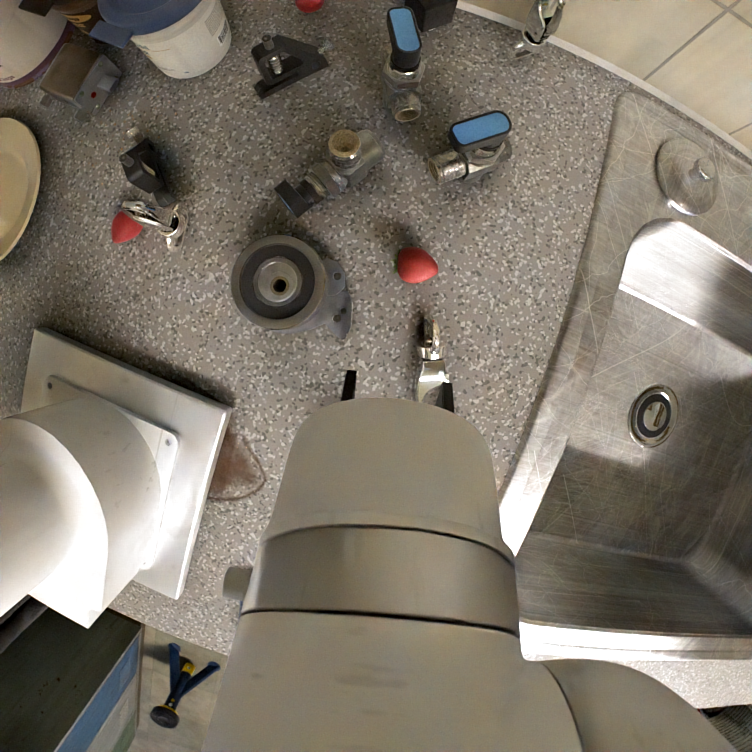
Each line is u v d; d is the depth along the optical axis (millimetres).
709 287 324
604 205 250
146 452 254
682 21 164
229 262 264
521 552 417
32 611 982
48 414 205
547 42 237
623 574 412
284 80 239
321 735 52
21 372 276
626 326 432
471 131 183
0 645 809
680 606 357
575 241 258
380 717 54
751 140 226
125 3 170
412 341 269
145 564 273
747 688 323
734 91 193
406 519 84
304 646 66
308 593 75
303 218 259
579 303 260
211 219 260
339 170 221
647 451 453
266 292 235
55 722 759
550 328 267
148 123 250
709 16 150
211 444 264
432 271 240
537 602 328
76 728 802
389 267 263
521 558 404
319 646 65
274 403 276
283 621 72
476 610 73
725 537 437
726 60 173
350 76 245
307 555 82
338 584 74
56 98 234
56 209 258
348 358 271
